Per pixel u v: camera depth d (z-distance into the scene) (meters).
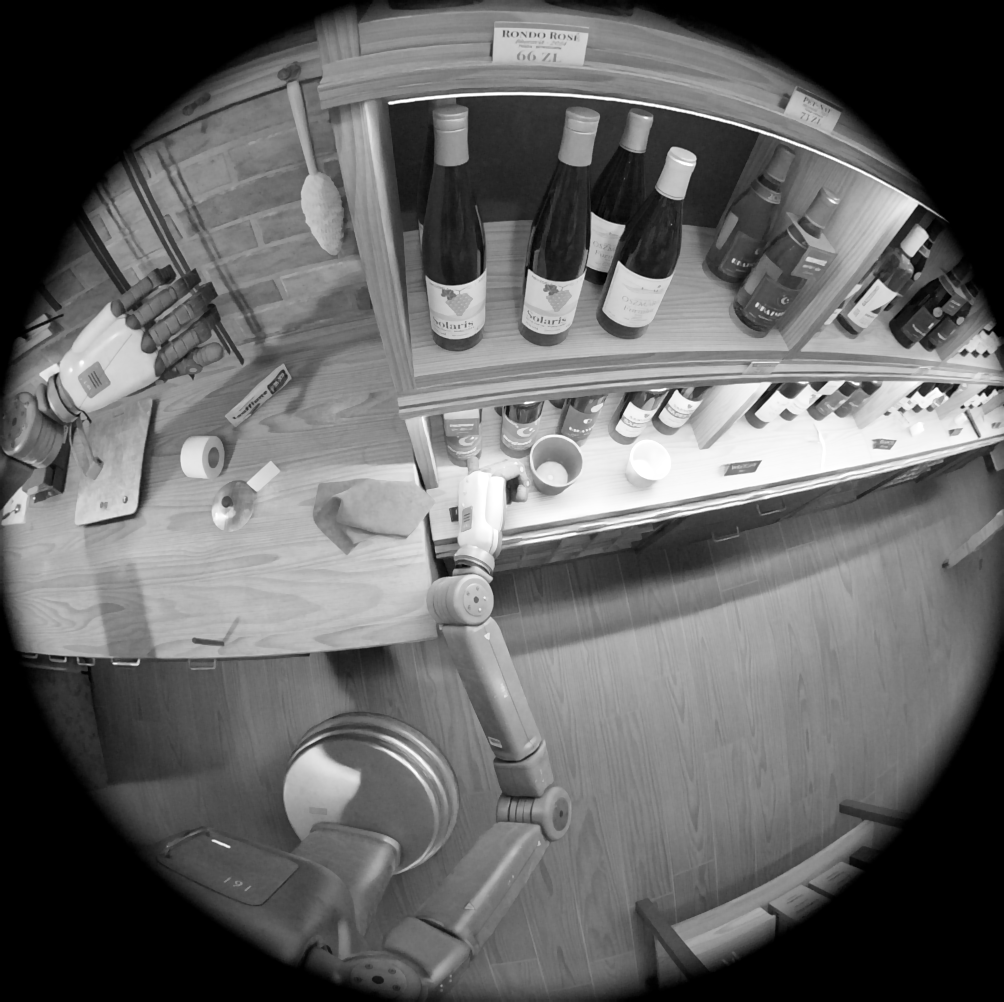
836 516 1.835
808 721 1.509
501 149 0.552
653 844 1.337
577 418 0.886
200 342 0.407
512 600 1.646
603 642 1.610
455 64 0.193
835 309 0.534
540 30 0.174
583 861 1.311
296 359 0.896
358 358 0.902
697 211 0.703
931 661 1.590
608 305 0.578
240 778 1.325
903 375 0.725
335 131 0.239
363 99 0.202
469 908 0.434
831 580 1.727
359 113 0.230
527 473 0.988
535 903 1.236
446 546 0.967
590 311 0.635
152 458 0.803
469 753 1.451
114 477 0.759
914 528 1.847
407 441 0.844
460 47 0.192
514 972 1.088
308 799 1.109
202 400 0.855
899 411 1.146
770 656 1.607
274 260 0.662
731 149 0.552
